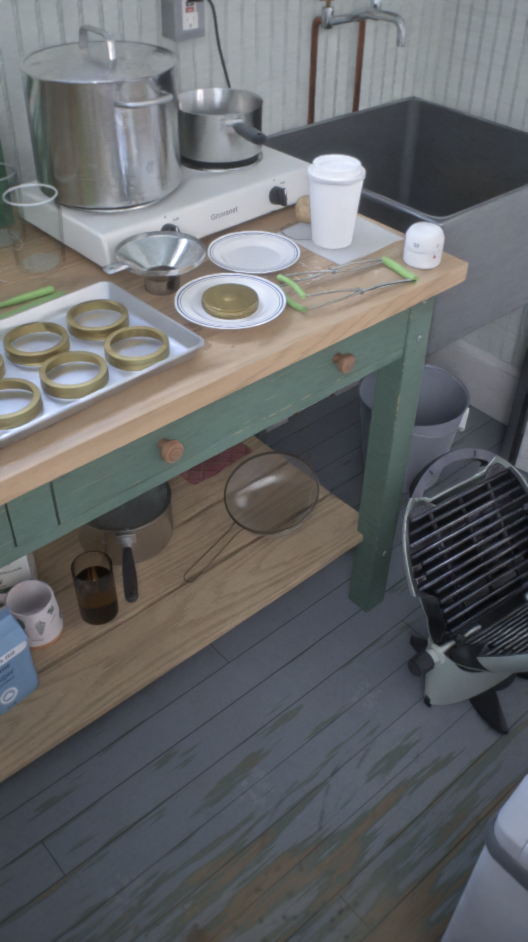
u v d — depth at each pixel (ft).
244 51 5.513
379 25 6.204
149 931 4.434
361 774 5.173
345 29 6.002
